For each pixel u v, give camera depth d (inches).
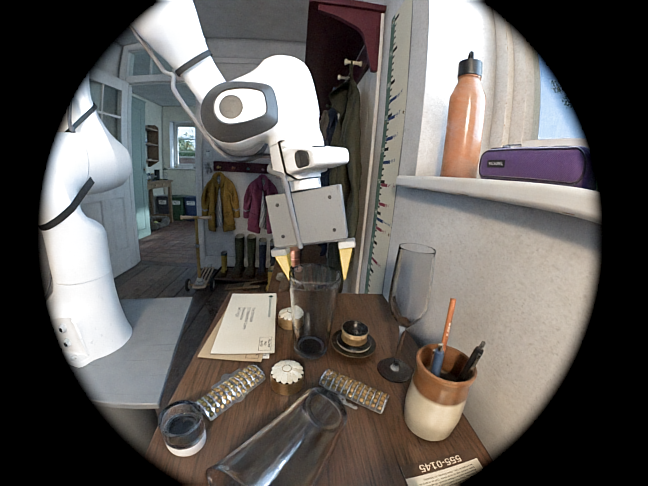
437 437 10.57
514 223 11.19
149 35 12.25
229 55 89.45
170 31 12.63
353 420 12.04
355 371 15.56
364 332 17.15
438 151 21.71
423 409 10.62
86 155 13.22
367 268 35.25
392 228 26.98
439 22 18.90
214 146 16.02
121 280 89.25
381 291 29.18
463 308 14.72
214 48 88.20
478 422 12.04
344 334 17.04
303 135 13.78
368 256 35.03
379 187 31.69
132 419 16.80
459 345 14.76
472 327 13.74
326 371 14.83
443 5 18.49
